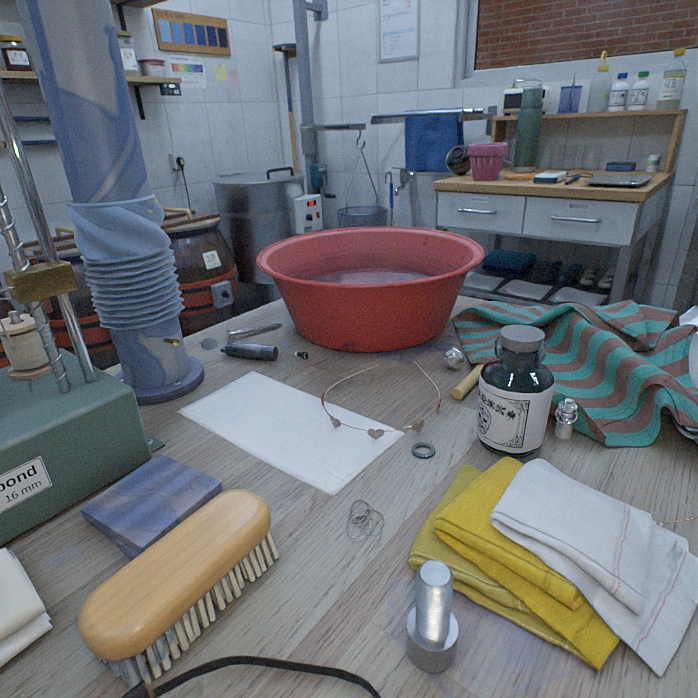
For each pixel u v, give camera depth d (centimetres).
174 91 220.9
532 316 68.1
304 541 36.3
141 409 54.4
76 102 42.8
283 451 46.0
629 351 49.6
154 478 40.9
